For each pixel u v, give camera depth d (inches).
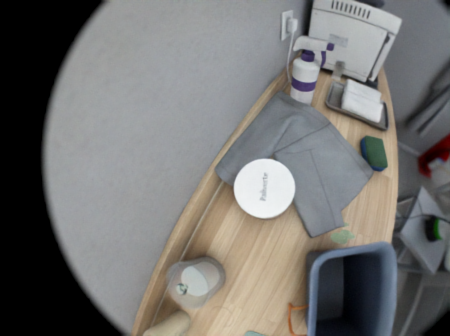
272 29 11.29
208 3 4.64
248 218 11.78
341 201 12.24
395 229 24.28
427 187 45.79
